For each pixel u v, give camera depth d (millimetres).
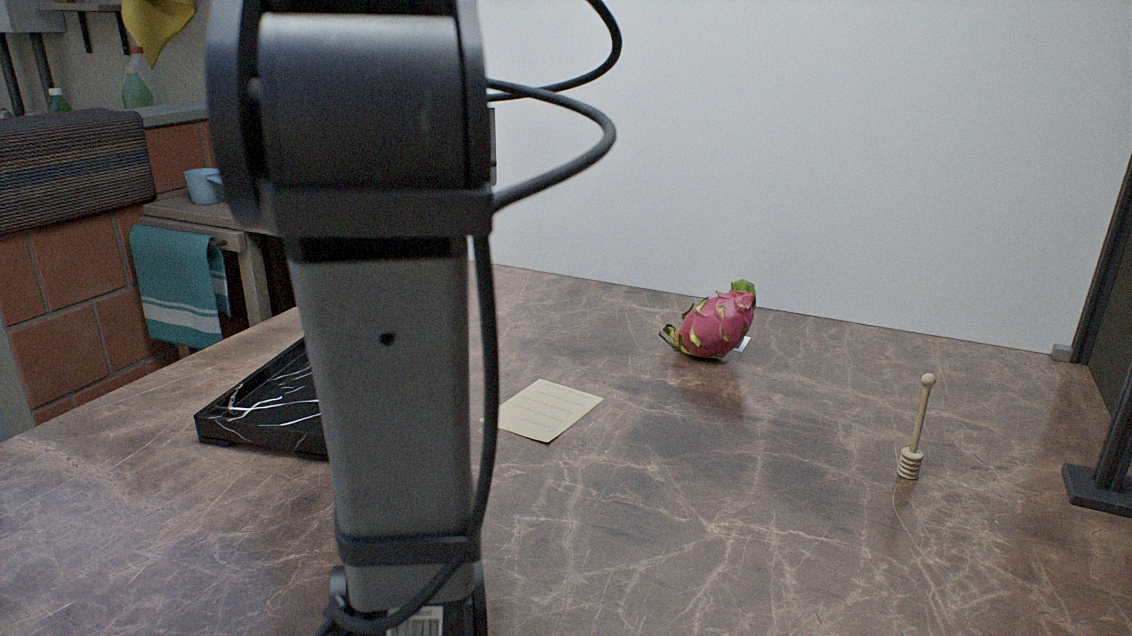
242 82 212
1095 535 654
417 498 327
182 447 756
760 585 589
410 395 293
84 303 1742
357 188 221
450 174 224
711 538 641
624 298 1170
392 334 275
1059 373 951
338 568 387
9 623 540
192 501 675
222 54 206
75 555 607
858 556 623
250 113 222
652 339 1026
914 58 945
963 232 994
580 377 916
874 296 1070
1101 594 587
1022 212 957
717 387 899
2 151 1496
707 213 1126
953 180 976
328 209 219
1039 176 936
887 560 619
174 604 560
